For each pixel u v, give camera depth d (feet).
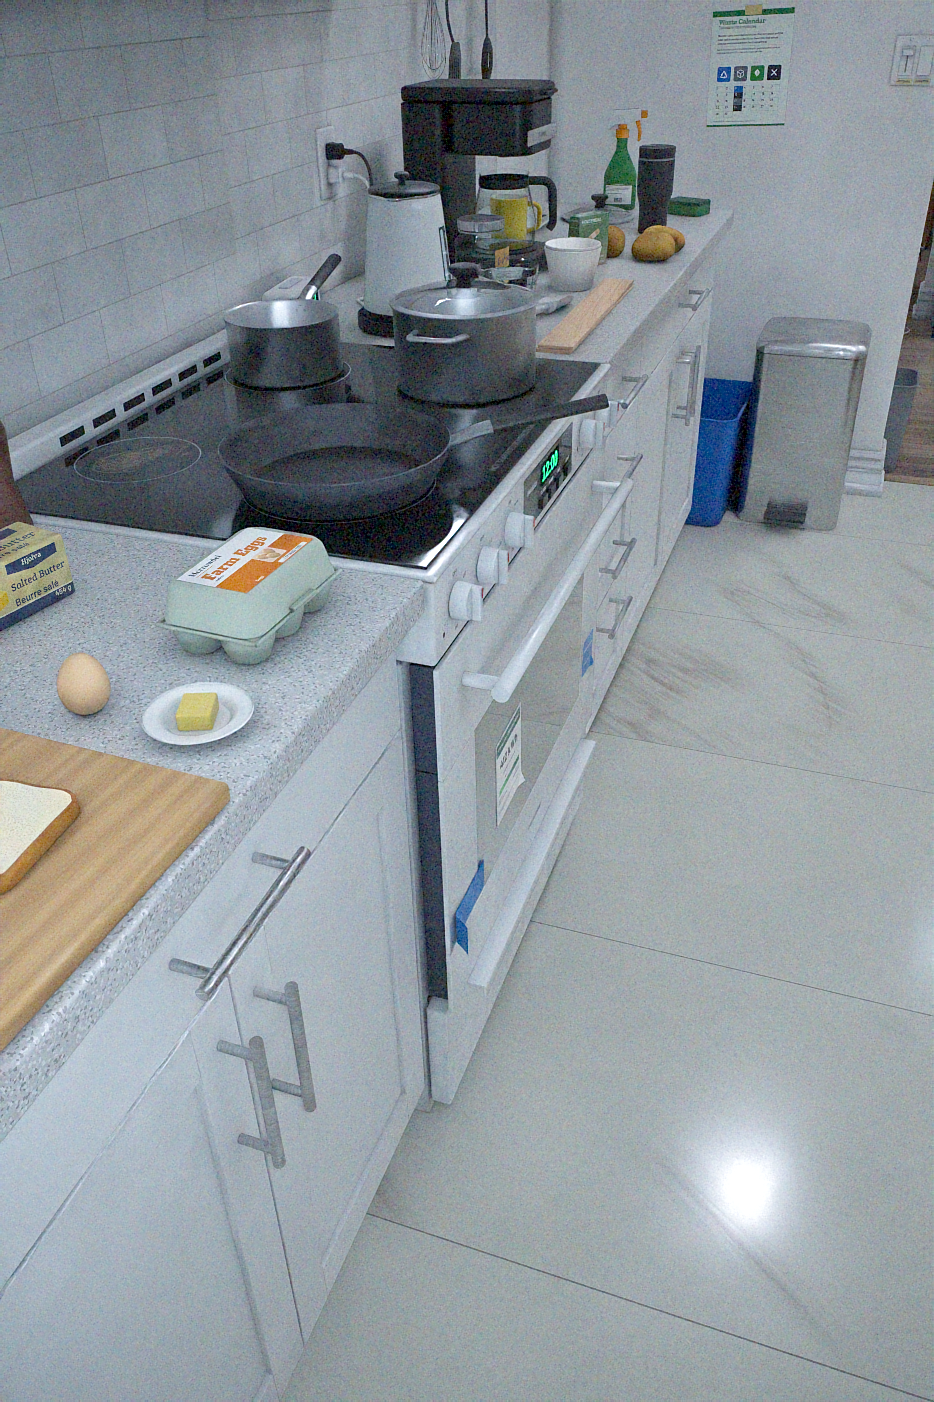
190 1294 3.218
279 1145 3.222
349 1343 4.501
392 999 4.535
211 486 4.299
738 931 6.376
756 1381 4.347
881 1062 5.595
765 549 10.541
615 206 9.091
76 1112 2.452
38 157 4.468
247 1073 3.289
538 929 6.424
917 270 19.935
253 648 3.141
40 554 3.439
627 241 8.079
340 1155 4.257
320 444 4.572
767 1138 5.247
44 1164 2.371
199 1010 2.941
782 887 6.673
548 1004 5.956
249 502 4.159
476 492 4.193
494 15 8.846
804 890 6.647
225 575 3.177
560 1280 4.699
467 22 8.356
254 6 5.706
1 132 4.264
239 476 3.961
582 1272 4.726
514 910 5.405
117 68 4.816
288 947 3.455
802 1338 4.479
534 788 5.597
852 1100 5.412
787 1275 4.696
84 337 4.912
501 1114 5.388
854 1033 5.751
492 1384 4.359
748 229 10.647
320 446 4.573
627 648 9.059
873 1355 4.419
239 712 2.929
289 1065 3.625
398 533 3.900
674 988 6.030
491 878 5.074
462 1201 5.011
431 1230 4.898
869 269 10.477
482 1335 4.516
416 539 3.855
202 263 5.661
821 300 10.763
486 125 6.730
